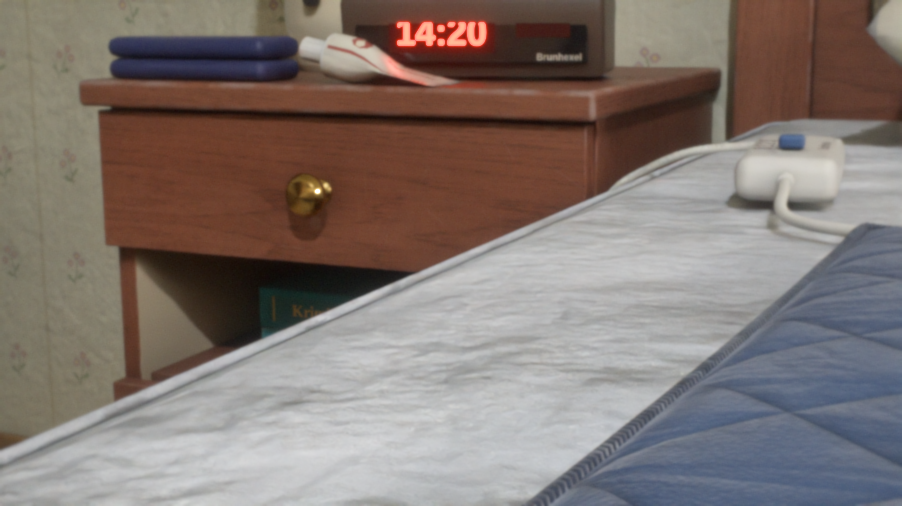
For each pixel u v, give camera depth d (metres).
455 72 0.994
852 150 0.796
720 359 0.258
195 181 1.024
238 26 1.439
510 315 0.362
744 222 0.528
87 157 1.561
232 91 0.980
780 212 0.491
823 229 0.469
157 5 1.480
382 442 0.254
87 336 1.610
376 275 1.185
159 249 1.051
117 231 1.065
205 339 1.192
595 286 0.401
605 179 0.922
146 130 1.035
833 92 1.145
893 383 0.205
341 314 0.417
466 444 0.252
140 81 1.019
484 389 0.289
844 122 1.017
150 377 1.119
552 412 0.271
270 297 1.134
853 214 0.543
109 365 1.603
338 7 1.137
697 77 1.126
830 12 1.135
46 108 1.575
